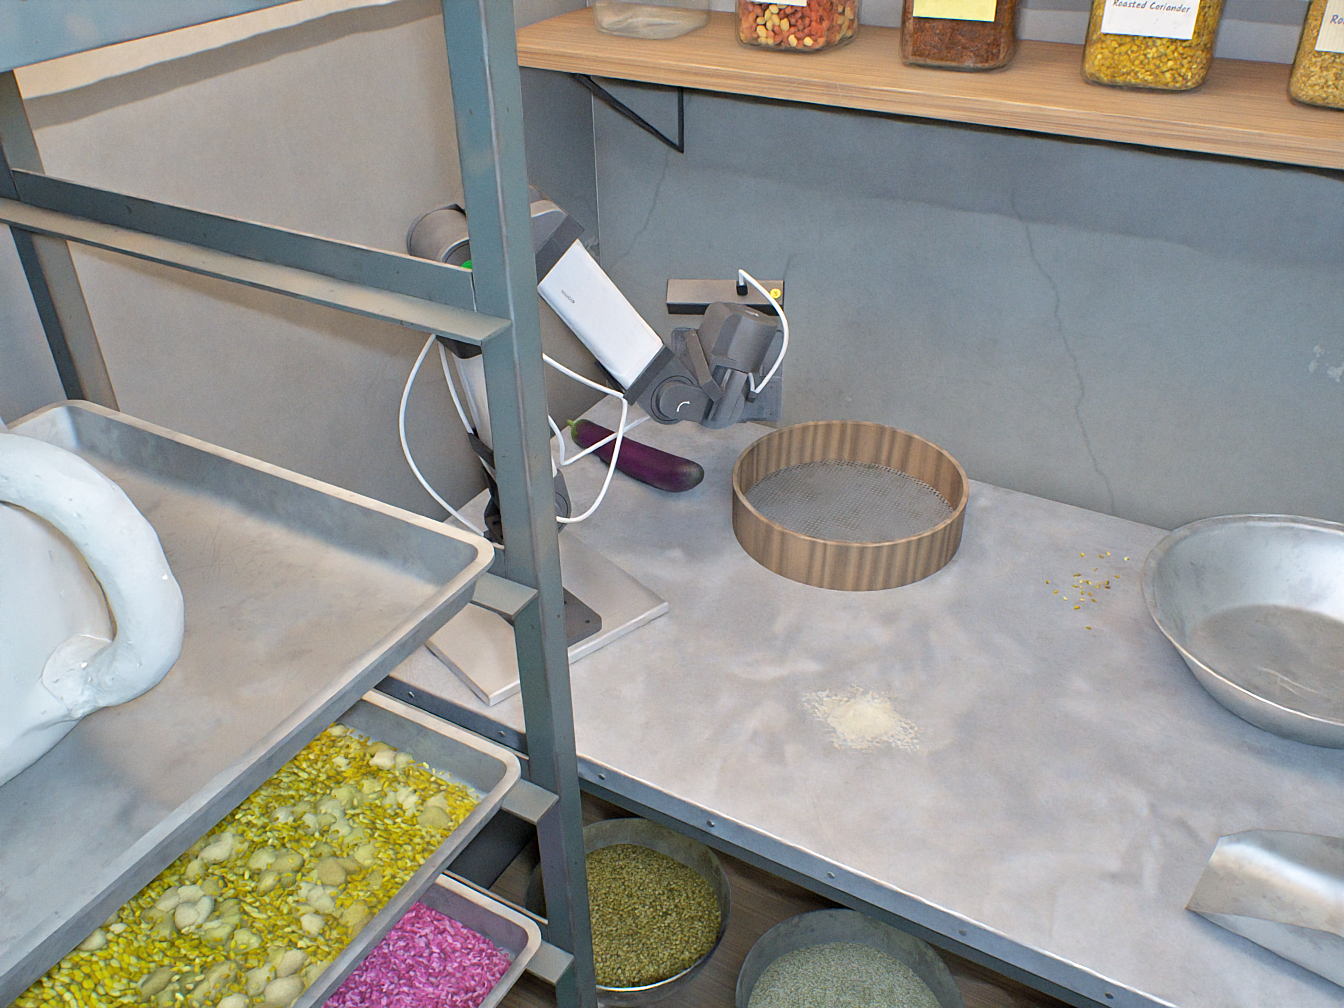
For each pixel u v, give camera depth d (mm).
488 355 644
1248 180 1126
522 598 714
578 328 1066
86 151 891
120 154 916
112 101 898
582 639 1155
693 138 1407
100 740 616
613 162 1481
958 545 1292
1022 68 1061
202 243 722
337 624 694
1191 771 1015
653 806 1025
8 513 553
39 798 583
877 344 1417
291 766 844
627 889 1609
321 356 1163
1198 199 1156
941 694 1101
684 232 1478
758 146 1369
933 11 1022
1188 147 917
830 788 1006
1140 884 917
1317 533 1191
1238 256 1163
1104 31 962
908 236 1329
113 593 534
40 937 475
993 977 1553
